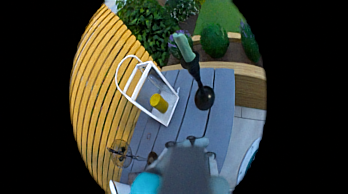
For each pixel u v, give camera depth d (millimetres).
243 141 447
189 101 369
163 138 366
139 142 444
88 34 234
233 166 411
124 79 538
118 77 500
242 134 484
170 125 375
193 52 209
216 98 295
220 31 428
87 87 317
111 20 360
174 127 359
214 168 57
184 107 372
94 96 366
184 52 184
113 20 374
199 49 768
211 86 329
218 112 269
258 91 313
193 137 98
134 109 620
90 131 331
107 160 413
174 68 793
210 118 281
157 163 57
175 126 358
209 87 327
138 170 357
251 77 313
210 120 278
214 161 68
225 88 283
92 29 251
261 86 259
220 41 447
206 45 540
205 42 537
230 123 223
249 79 337
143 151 398
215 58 605
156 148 363
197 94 346
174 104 396
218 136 235
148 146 394
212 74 348
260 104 353
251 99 430
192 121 322
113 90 479
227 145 200
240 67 386
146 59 666
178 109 386
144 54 644
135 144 455
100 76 392
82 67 263
